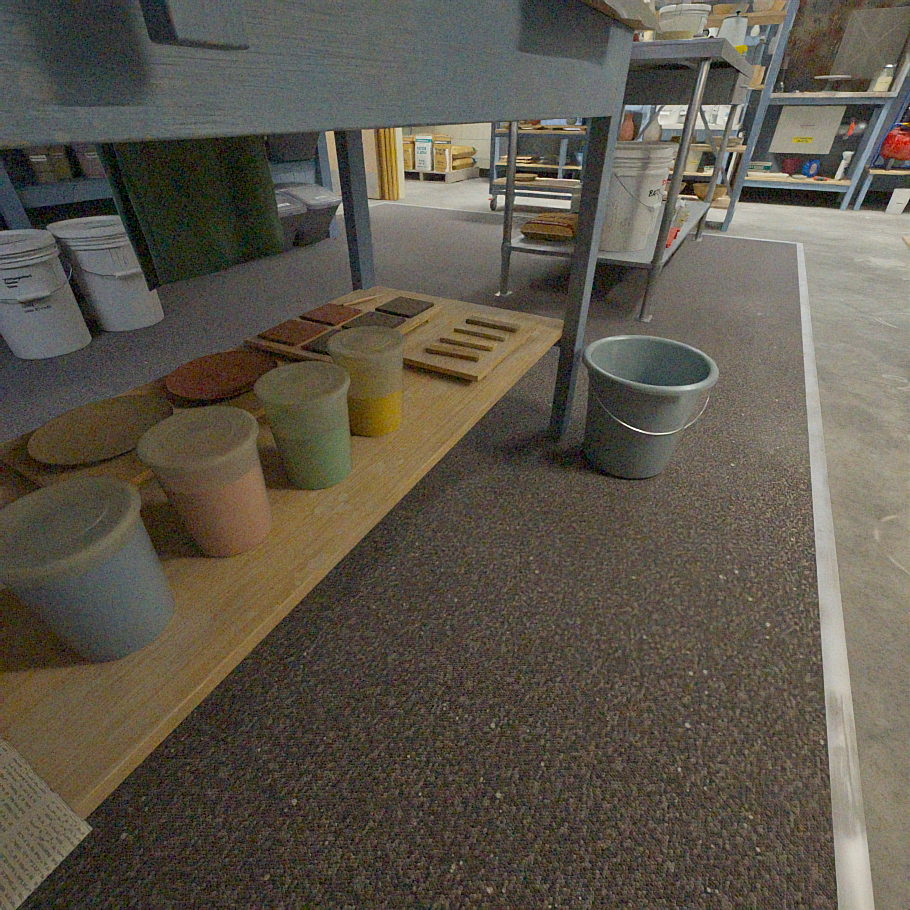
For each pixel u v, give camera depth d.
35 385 1.543
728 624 0.831
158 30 0.198
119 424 0.736
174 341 1.833
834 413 1.401
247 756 0.662
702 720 0.701
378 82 0.363
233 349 0.984
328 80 0.324
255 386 0.808
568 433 1.317
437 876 0.559
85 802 0.366
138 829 0.595
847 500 1.092
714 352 1.751
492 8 0.462
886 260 2.797
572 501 1.090
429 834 0.591
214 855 0.575
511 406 1.435
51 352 1.703
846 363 1.674
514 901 0.541
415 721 0.700
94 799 0.372
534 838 0.588
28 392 1.506
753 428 1.337
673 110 4.376
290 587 0.526
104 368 1.644
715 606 0.861
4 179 1.787
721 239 3.242
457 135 5.995
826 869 0.564
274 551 0.569
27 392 1.506
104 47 0.215
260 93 0.285
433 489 1.124
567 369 1.180
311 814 0.608
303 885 0.552
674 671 0.762
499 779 0.639
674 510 1.066
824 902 0.541
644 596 0.878
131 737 0.401
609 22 0.734
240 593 0.520
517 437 1.301
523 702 0.722
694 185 3.544
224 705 0.718
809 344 1.802
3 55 0.189
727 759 0.659
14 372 1.619
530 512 1.060
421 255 2.893
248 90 0.278
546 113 0.633
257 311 2.101
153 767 0.651
